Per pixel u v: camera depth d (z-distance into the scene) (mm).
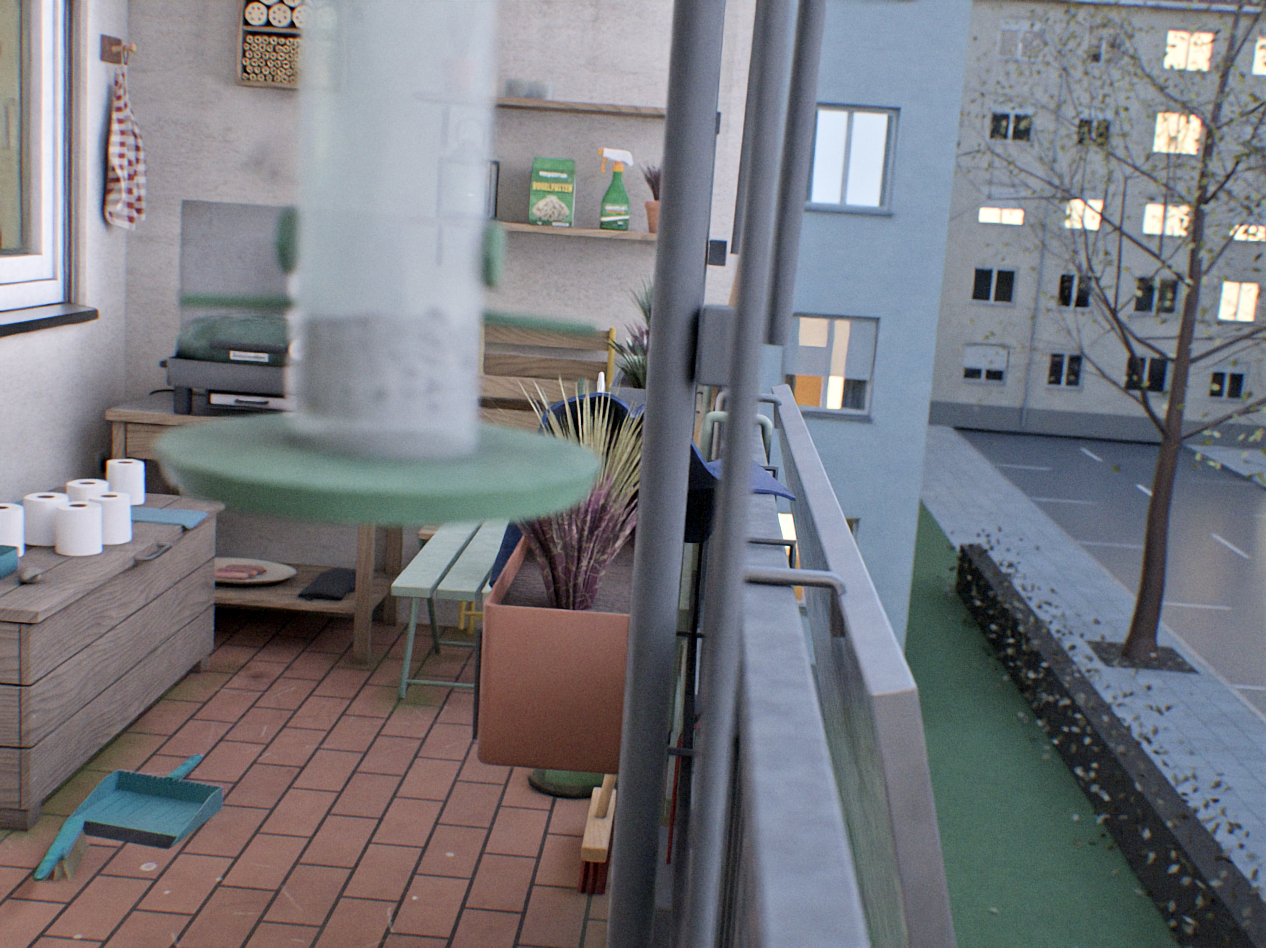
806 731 902
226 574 4277
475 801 3272
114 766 3326
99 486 3535
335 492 468
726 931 1372
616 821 1228
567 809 3263
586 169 4313
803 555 2290
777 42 509
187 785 3156
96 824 3012
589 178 4317
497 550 2426
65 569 3176
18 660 2901
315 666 4103
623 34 4243
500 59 4274
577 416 1716
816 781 824
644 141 4290
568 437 1644
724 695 550
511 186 4333
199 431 542
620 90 4270
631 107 4081
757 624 1127
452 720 3760
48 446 4004
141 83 4342
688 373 1154
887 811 1011
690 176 1124
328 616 4582
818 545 1514
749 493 539
